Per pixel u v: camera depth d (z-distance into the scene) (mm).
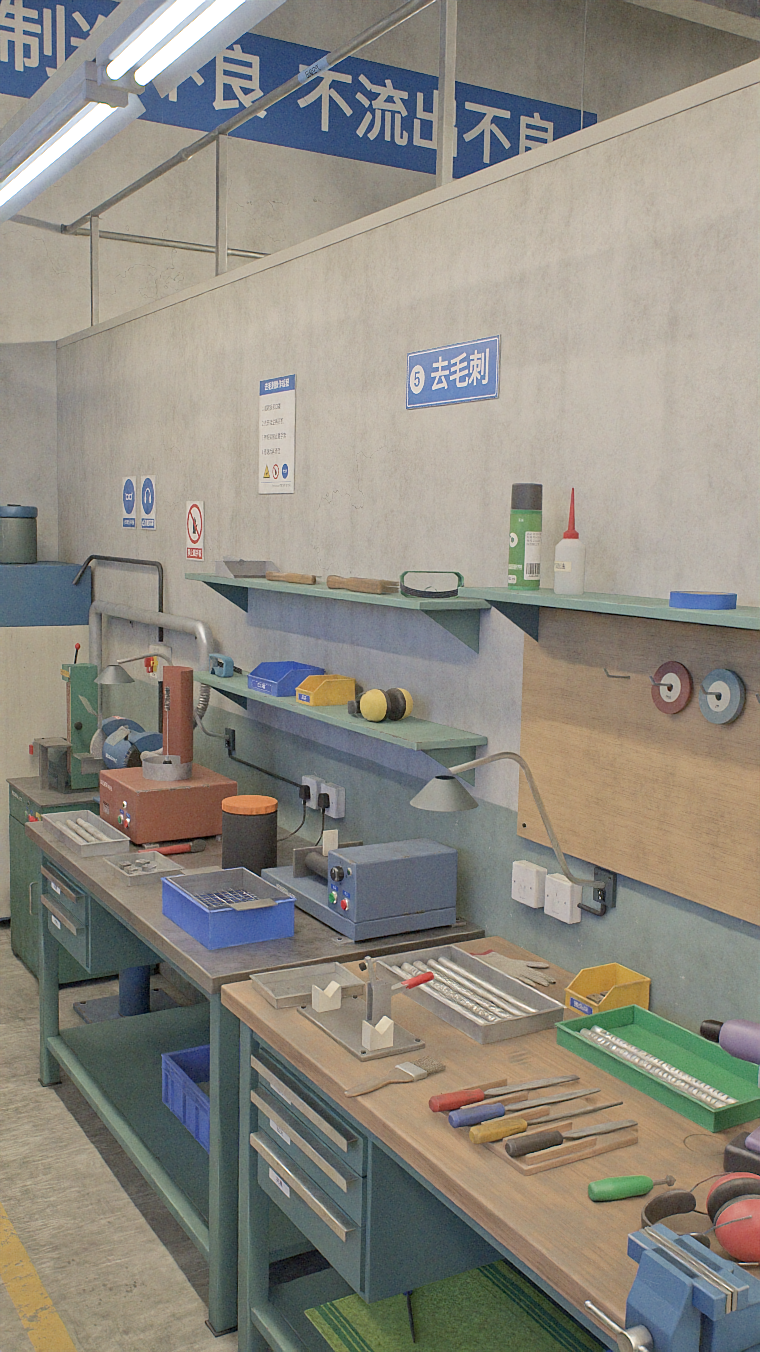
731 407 2243
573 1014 2469
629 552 2492
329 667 3615
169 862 3406
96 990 4776
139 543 4959
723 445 2263
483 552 2926
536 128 7010
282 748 3909
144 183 4888
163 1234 3160
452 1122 1959
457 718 3051
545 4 6950
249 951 2788
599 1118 2011
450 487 3034
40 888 3900
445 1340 2520
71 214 5793
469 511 2968
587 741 2598
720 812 2282
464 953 2694
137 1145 3283
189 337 4420
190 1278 2980
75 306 5851
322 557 3623
